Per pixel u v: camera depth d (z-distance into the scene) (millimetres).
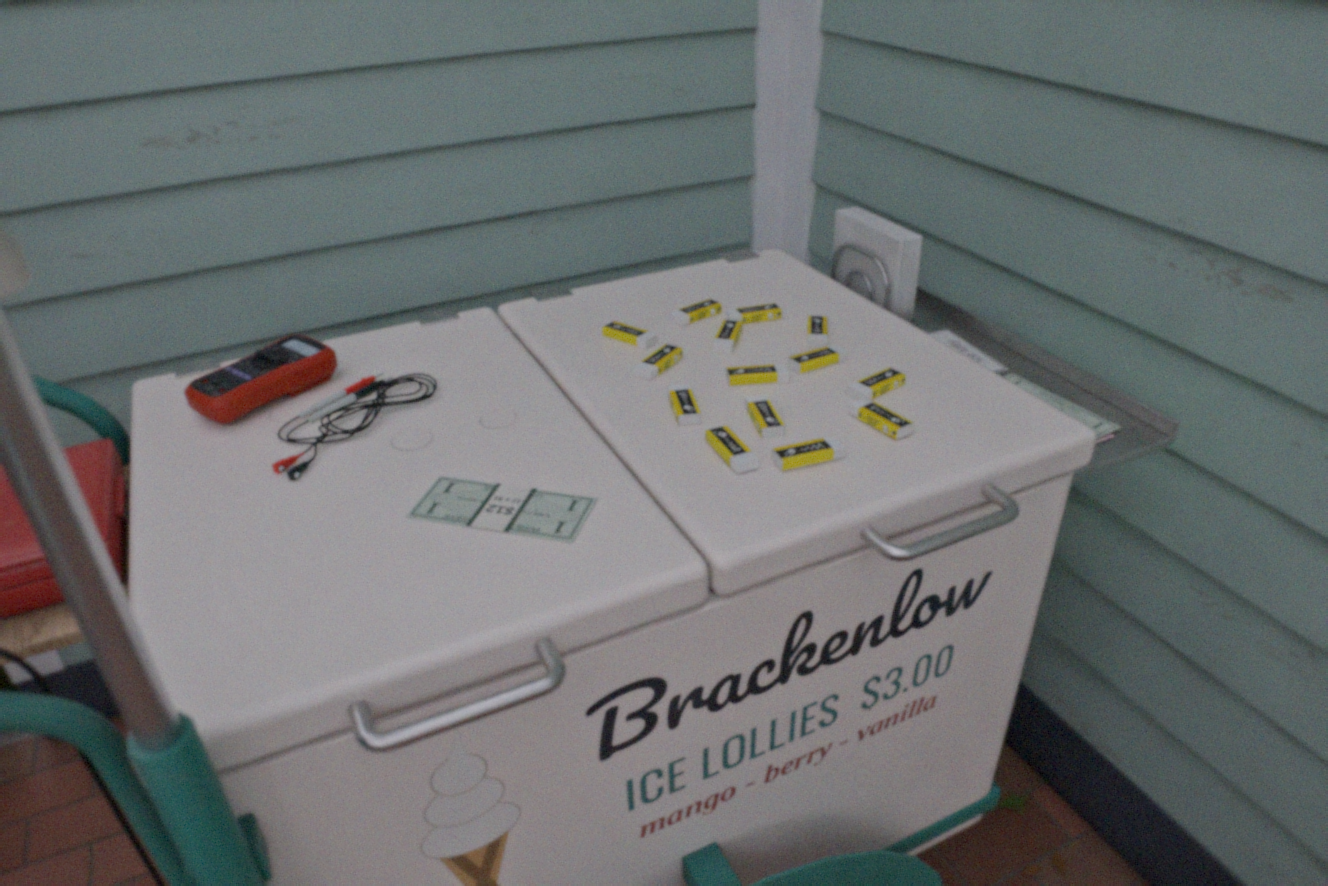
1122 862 1483
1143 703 1374
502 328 1138
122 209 1399
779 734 909
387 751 621
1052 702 1561
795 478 845
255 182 1469
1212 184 1078
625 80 1658
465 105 1553
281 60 1394
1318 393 1021
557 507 812
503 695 650
